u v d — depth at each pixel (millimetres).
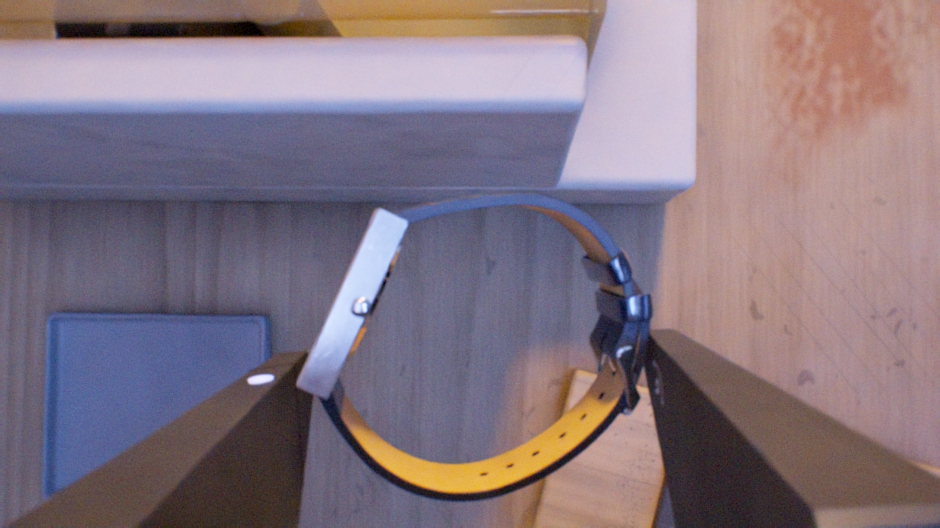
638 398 171
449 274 416
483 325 414
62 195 395
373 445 175
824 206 404
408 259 418
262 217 424
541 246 413
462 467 187
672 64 342
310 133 228
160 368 422
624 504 395
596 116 344
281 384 160
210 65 201
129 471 113
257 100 200
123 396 423
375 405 417
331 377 155
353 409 183
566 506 397
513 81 195
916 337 400
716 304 407
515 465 180
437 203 163
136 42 203
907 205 402
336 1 353
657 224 410
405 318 417
